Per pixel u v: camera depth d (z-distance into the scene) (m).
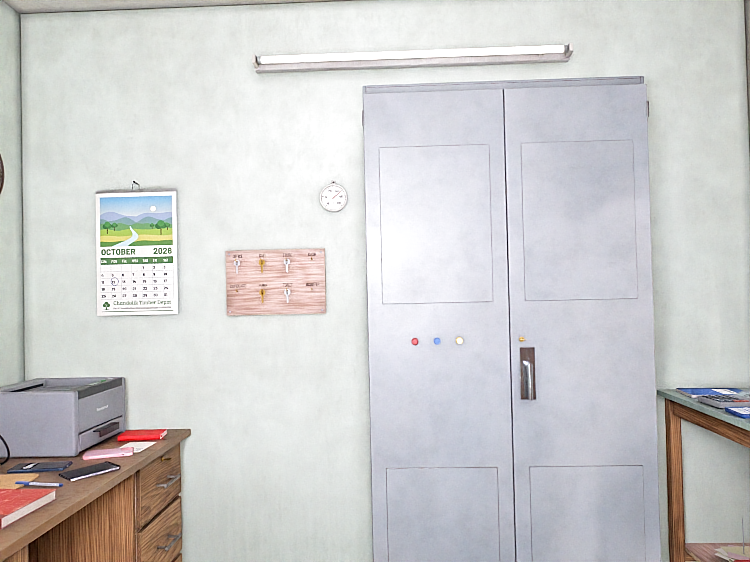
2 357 2.307
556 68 2.377
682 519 2.240
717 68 2.354
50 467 1.812
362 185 2.398
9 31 2.397
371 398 1.901
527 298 1.886
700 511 2.328
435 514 1.885
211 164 2.422
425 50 2.315
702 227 2.346
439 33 2.397
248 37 2.425
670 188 2.353
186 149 2.427
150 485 2.039
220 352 2.407
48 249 2.441
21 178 2.451
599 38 2.373
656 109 2.360
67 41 2.452
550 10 2.382
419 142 1.909
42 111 2.451
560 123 1.894
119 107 2.440
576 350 1.880
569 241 1.884
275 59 2.332
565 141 1.892
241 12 2.428
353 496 2.378
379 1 2.408
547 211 1.889
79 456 1.971
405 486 1.890
